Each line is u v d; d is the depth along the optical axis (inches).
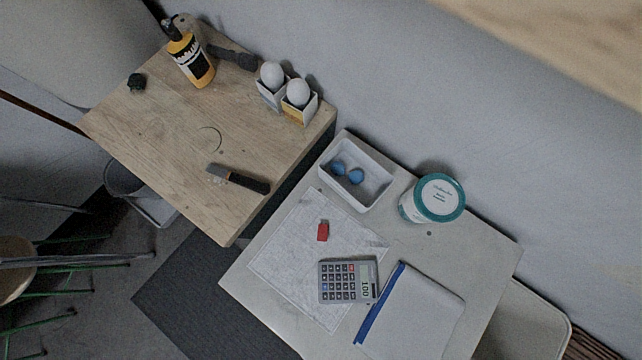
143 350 47.94
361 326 19.31
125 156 22.13
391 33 13.40
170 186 21.43
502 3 2.12
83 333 48.62
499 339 34.16
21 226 44.24
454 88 13.75
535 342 29.74
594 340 29.51
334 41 16.61
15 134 35.86
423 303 19.65
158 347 48.11
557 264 21.92
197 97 23.84
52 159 41.85
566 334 27.53
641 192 11.95
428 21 11.64
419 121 17.85
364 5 13.04
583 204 14.72
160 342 48.34
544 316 30.26
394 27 13.00
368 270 19.71
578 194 14.36
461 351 18.97
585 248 17.84
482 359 34.19
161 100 23.71
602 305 22.84
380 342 18.85
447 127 16.57
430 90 14.92
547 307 28.51
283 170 21.93
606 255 17.06
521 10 2.08
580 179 13.47
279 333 19.17
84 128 22.82
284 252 20.75
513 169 15.94
